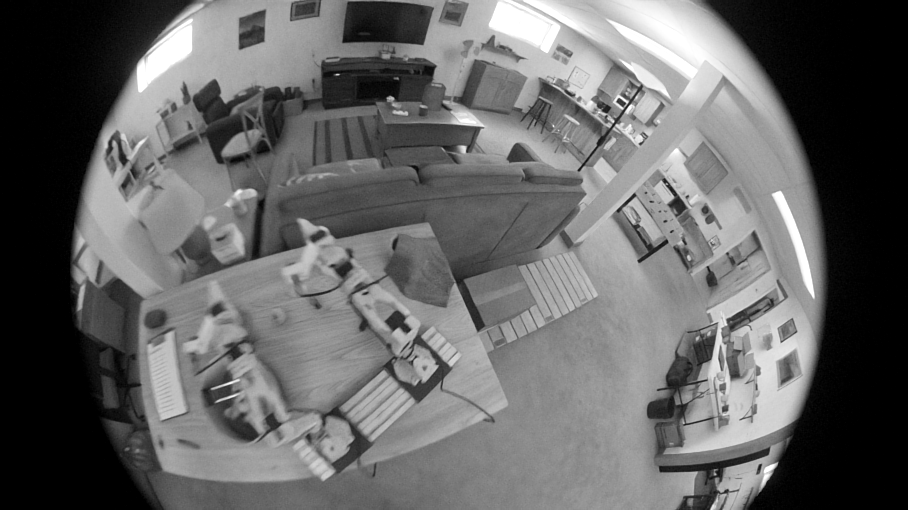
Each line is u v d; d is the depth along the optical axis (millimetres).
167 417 242
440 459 1078
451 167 909
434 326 697
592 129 3040
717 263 3804
